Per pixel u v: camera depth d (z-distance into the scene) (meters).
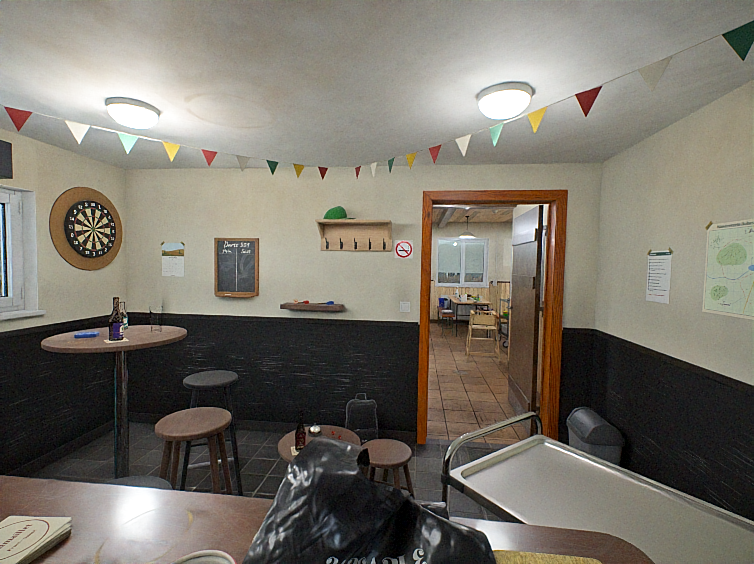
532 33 1.314
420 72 1.587
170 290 3.382
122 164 3.221
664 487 1.109
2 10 1.256
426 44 1.387
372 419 3.029
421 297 3.097
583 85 1.681
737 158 1.681
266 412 3.323
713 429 1.777
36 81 1.747
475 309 9.521
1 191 2.489
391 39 1.360
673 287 2.068
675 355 2.041
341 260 3.181
